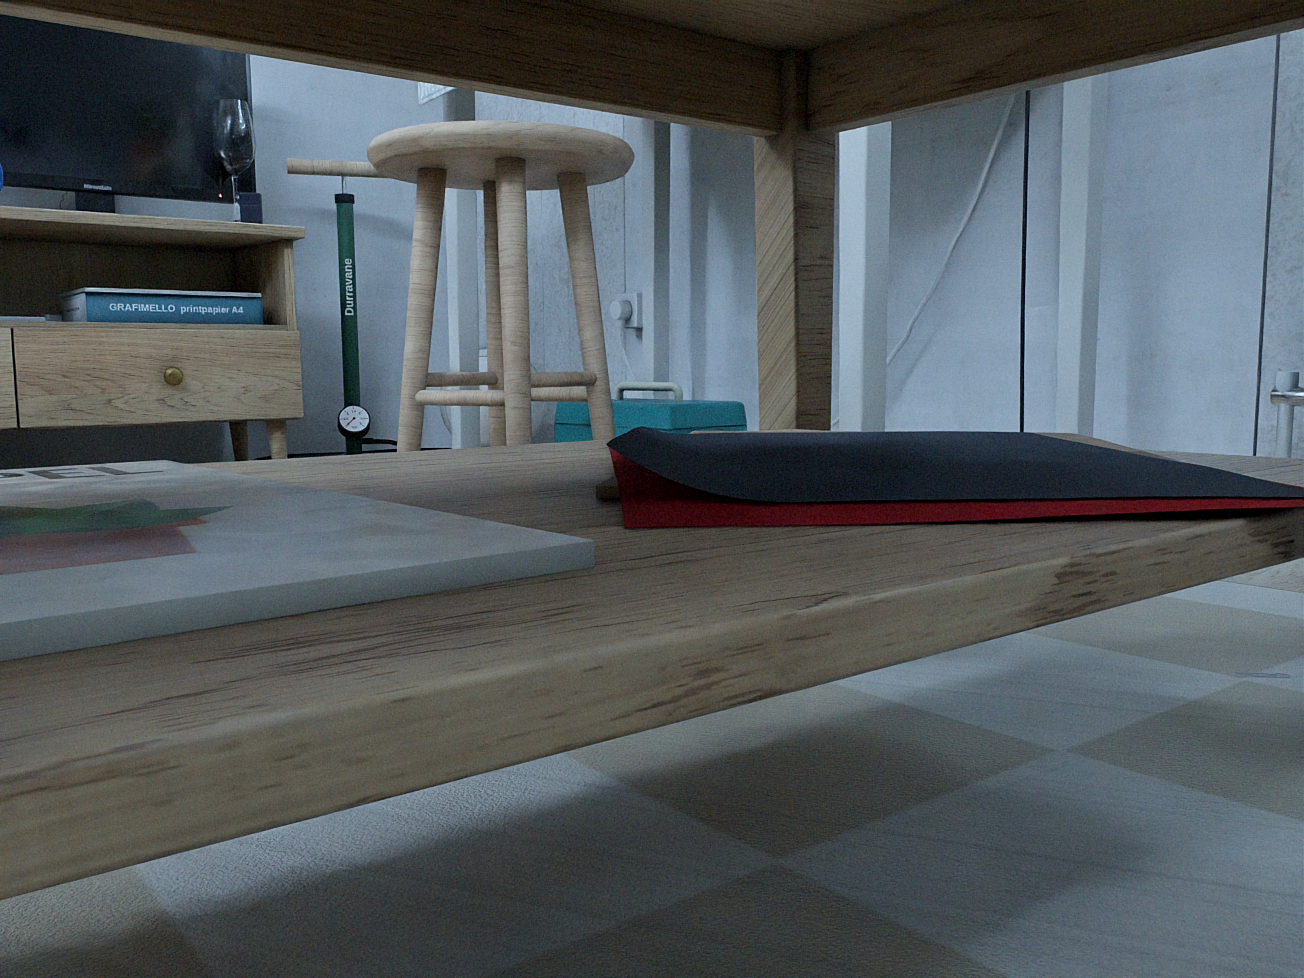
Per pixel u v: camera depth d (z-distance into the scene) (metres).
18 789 0.123
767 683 0.194
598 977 0.352
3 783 0.122
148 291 1.913
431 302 1.279
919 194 1.614
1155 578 0.275
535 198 2.420
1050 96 1.439
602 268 2.245
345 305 2.284
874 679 0.680
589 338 1.320
